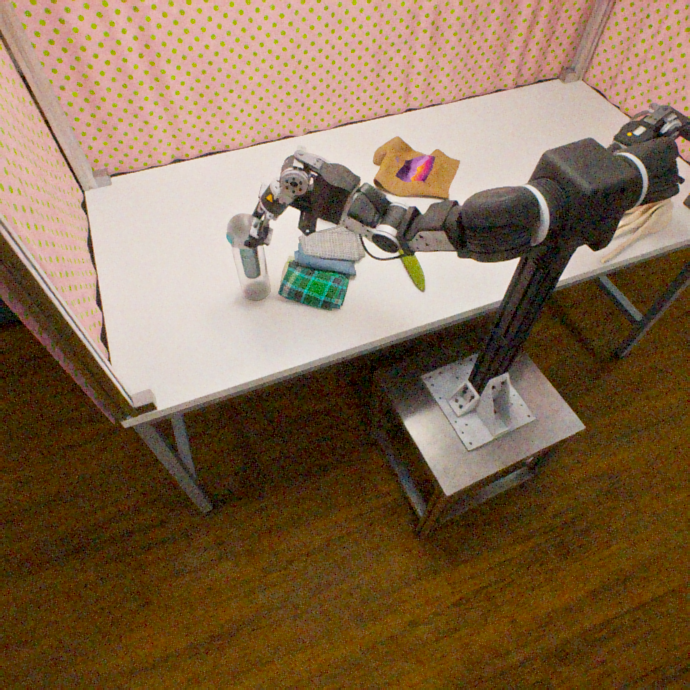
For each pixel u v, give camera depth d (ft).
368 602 5.007
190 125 4.842
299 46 4.638
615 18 5.387
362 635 4.844
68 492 5.614
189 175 4.946
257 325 3.903
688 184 4.922
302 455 5.882
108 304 4.011
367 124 5.468
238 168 5.015
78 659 4.716
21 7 3.689
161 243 4.406
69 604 4.978
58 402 6.255
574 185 2.431
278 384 6.425
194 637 4.824
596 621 4.926
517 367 4.772
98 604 4.980
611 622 4.922
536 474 5.294
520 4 5.147
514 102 5.739
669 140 2.641
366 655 4.750
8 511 5.490
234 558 5.232
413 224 2.985
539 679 4.652
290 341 3.818
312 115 5.251
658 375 6.542
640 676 4.671
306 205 3.272
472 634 4.855
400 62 5.128
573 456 5.899
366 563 5.214
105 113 4.459
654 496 5.635
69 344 2.708
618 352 6.623
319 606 4.983
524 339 3.674
